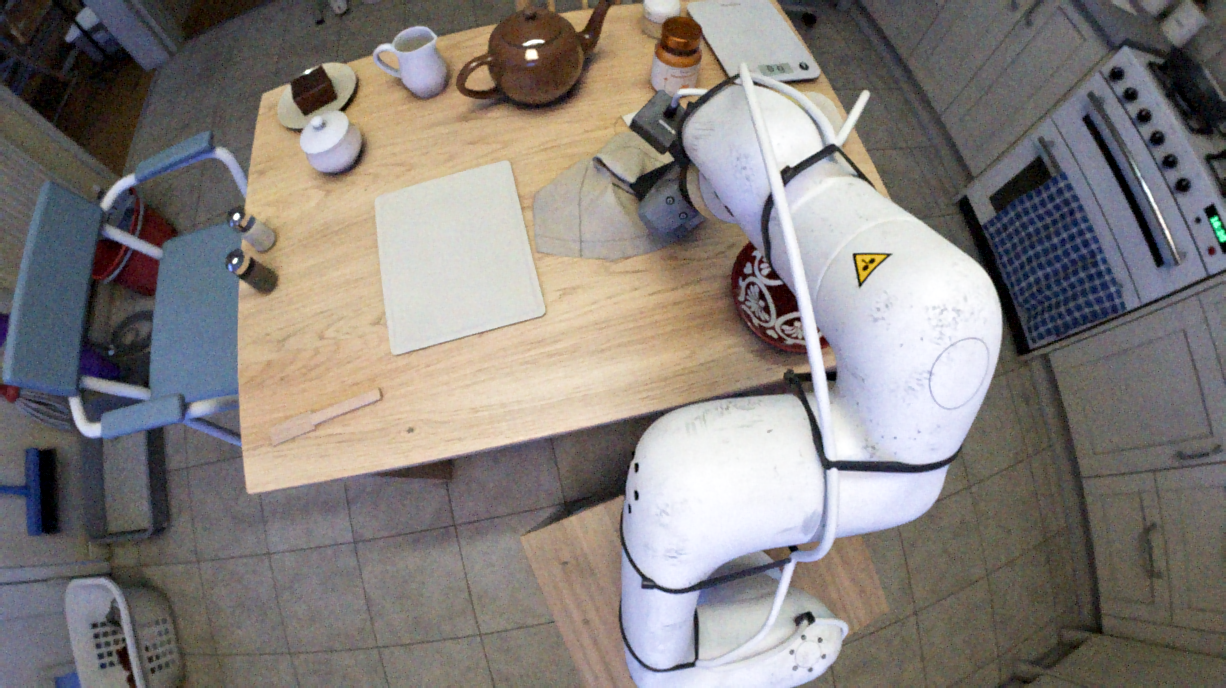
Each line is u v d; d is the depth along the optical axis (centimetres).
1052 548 122.6
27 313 41.4
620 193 62.1
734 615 33.6
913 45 144.4
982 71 118.8
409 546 121.7
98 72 159.1
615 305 60.0
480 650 115.4
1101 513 105.4
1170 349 79.1
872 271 18.7
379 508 123.9
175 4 168.8
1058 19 84.2
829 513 20.1
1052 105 98.0
